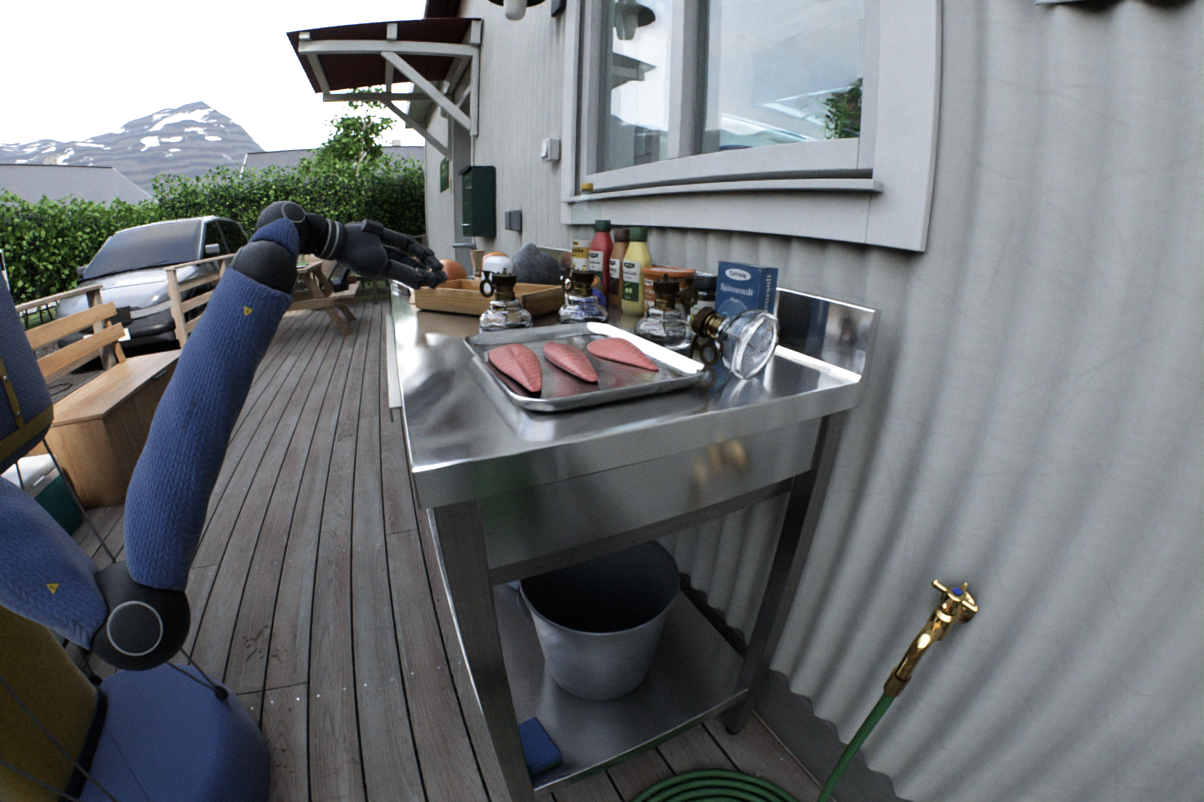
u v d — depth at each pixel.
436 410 0.444
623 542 0.535
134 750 0.495
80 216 3.569
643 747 0.702
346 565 1.352
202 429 0.377
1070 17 0.273
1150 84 0.234
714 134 0.976
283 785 0.660
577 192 1.459
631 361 0.590
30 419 0.382
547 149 1.507
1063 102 0.313
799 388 0.543
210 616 1.034
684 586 1.182
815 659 0.776
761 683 0.822
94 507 1.352
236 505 1.567
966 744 0.490
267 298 0.448
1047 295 0.385
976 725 0.475
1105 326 0.331
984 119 0.399
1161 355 0.280
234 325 0.413
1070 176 0.335
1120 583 0.324
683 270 0.838
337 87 3.039
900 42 0.440
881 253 0.571
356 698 0.921
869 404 0.643
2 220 2.289
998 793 0.431
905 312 0.556
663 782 0.775
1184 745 0.224
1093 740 0.318
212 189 5.445
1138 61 0.232
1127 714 0.291
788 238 0.734
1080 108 0.305
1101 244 0.320
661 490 0.489
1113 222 0.302
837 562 0.717
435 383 0.518
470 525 0.384
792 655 0.848
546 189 1.700
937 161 0.465
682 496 0.508
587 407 0.466
